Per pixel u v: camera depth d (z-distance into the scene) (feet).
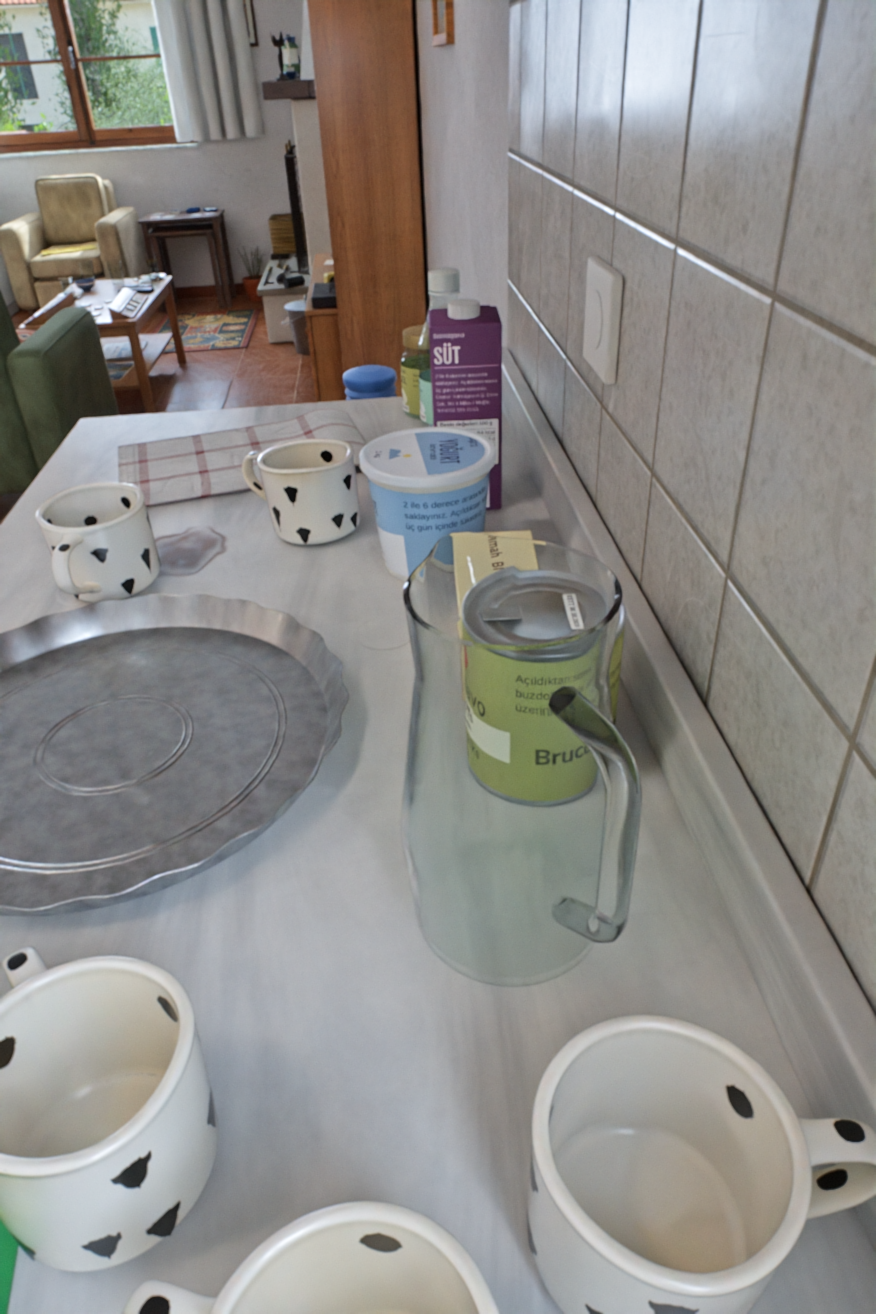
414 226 8.610
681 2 1.631
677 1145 1.228
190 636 2.439
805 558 1.320
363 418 3.899
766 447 1.423
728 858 1.544
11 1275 1.153
